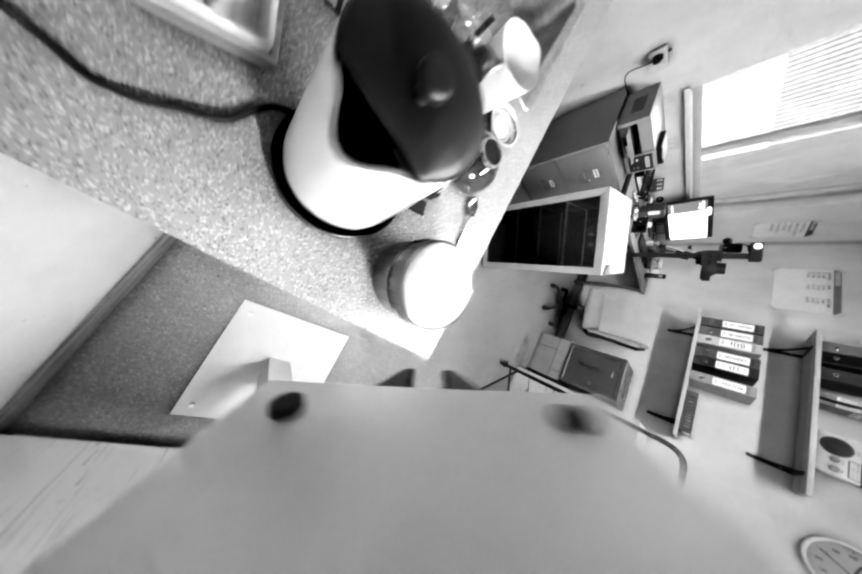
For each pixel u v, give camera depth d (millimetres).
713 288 2109
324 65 128
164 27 208
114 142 198
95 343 738
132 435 809
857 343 1473
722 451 1611
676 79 1439
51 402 696
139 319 792
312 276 311
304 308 1116
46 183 324
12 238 333
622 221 1302
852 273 1628
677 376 1968
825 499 1285
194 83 224
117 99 197
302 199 253
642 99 1436
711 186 2567
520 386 2255
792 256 1873
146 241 682
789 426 1485
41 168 178
